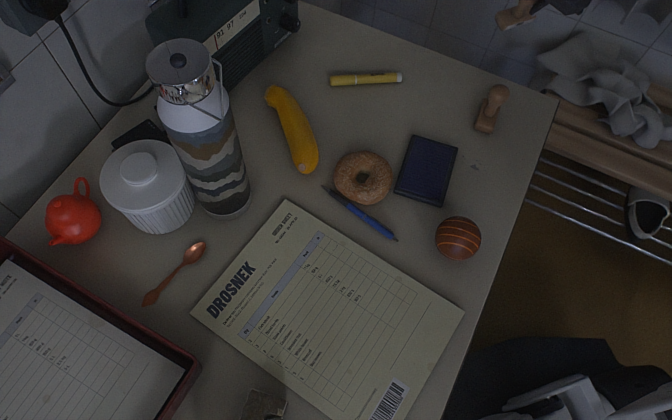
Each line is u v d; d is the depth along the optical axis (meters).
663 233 1.507
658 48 1.196
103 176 0.580
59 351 0.554
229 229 0.652
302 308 0.598
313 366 0.566
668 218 1.533
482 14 1.364
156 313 0.597
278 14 0.739
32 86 0.632
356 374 0.563
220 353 0.577
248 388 0.559
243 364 0.571
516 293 1.403
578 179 1.592
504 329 1.352
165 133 0.692
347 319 0.593
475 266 0.637
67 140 0.735
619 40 1.230
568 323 1.365
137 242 0.640
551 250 1.469
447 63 0.805
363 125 0.740
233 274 0.616
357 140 0.726
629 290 1.415
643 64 1.251
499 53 1.447
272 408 0.514
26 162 0.679
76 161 0.696
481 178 0.701
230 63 0.701
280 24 0.753
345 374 0.563
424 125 0.743
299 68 0.790
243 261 0.624
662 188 1.067
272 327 0.586
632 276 1.436
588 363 1.141
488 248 0.650
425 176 0.685
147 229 0.627
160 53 0.431
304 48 0.811
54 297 0.584
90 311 0.577
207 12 0.633
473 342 1.333
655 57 1.219
